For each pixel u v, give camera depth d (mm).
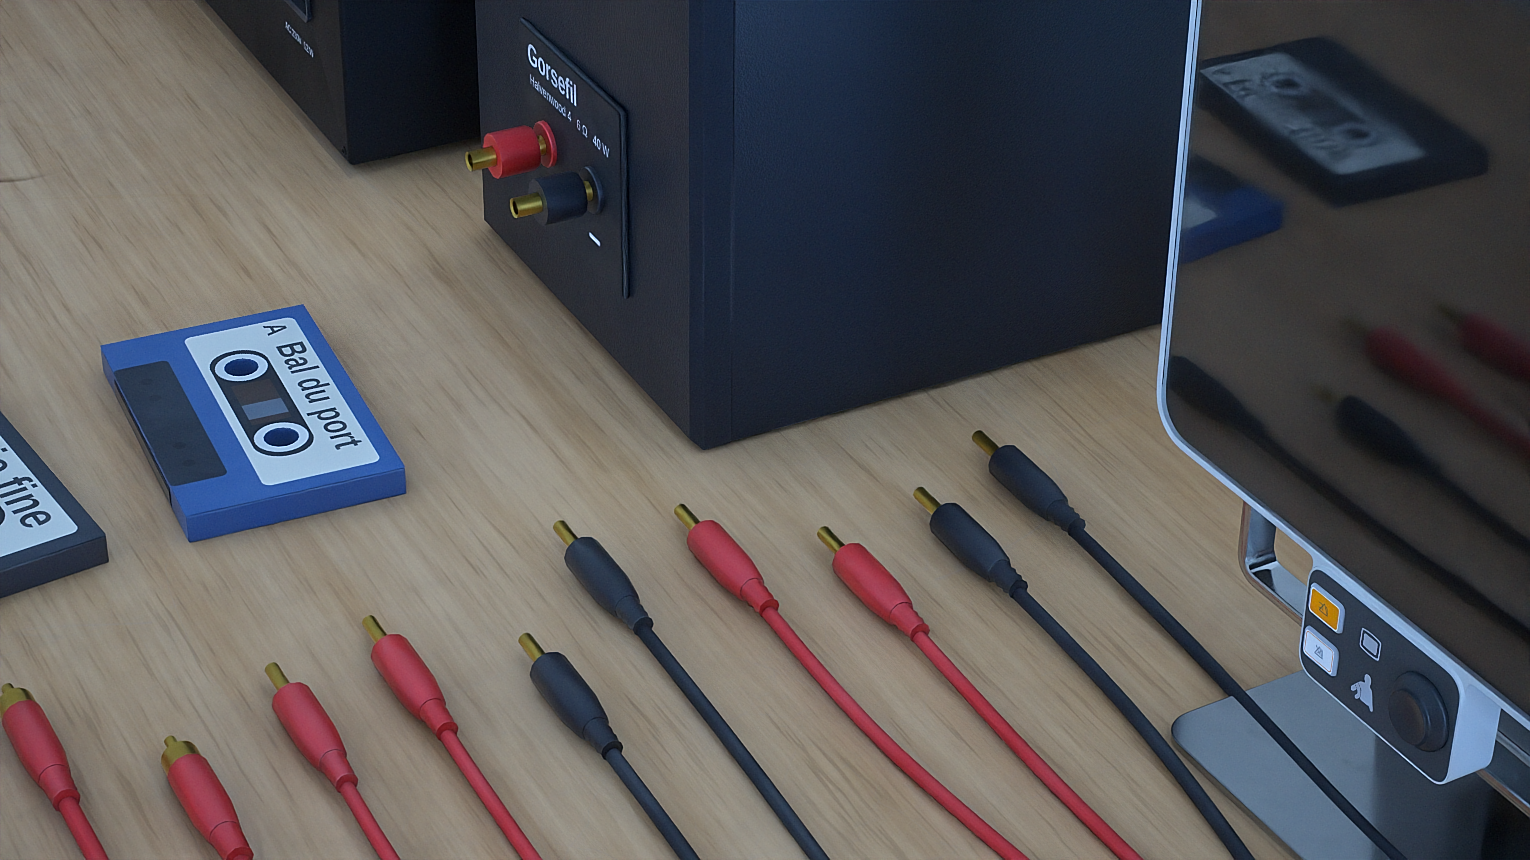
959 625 835
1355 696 718
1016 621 837
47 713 799
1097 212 932
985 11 874
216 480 874
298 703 786
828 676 807
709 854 754
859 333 910
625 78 880
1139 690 812
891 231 897
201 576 851
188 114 1088
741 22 837
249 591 845
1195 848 758
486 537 868
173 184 1043
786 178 870
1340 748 787
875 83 868
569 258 954
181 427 898
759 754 788
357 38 1023
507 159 928
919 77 875
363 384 936
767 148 861
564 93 918
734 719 800
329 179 1047
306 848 755
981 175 903
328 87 1046
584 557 843
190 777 761
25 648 822
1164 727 798
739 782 778
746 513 880
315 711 783
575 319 970
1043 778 776
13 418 918
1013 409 928
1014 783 779
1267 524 770
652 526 874
